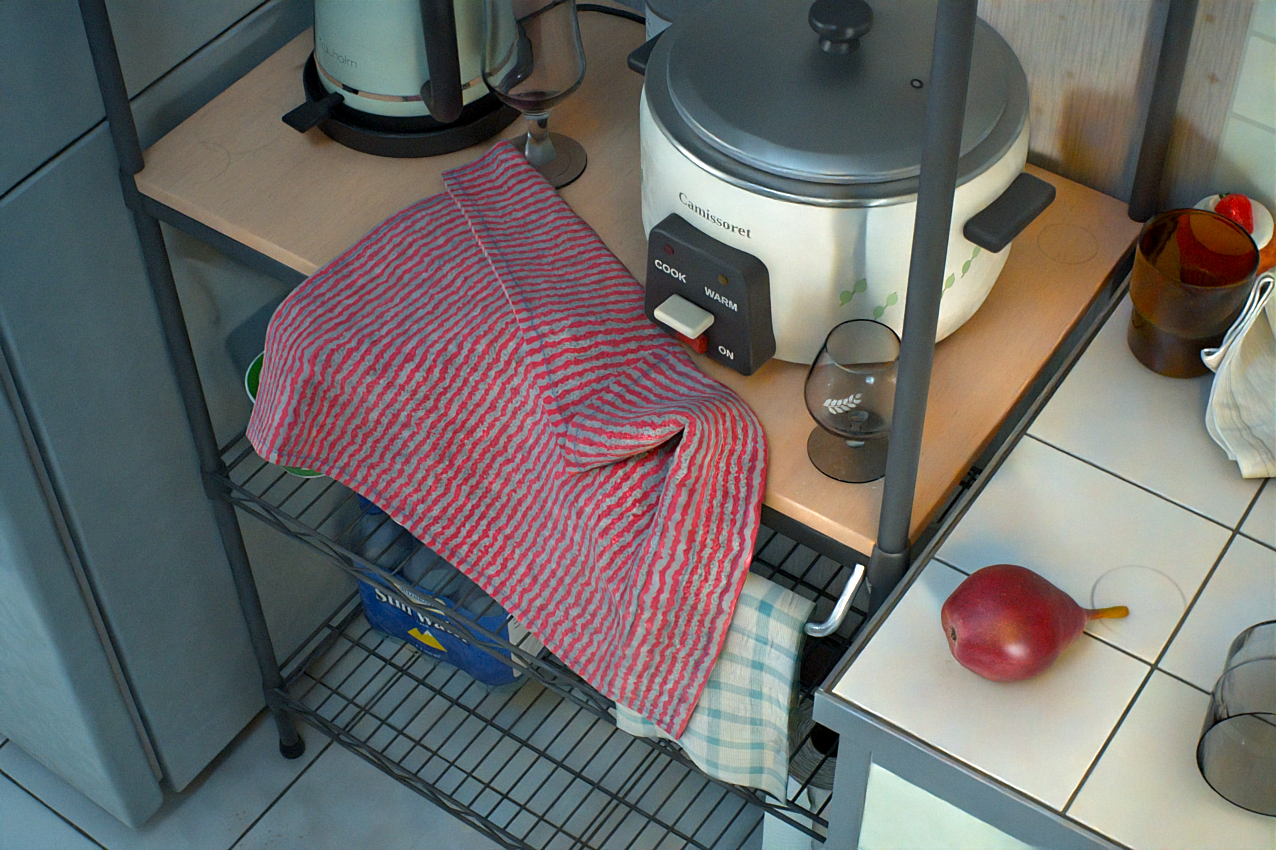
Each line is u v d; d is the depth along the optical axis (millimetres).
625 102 1471
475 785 2002
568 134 1446
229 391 1739
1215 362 1210
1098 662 1096
